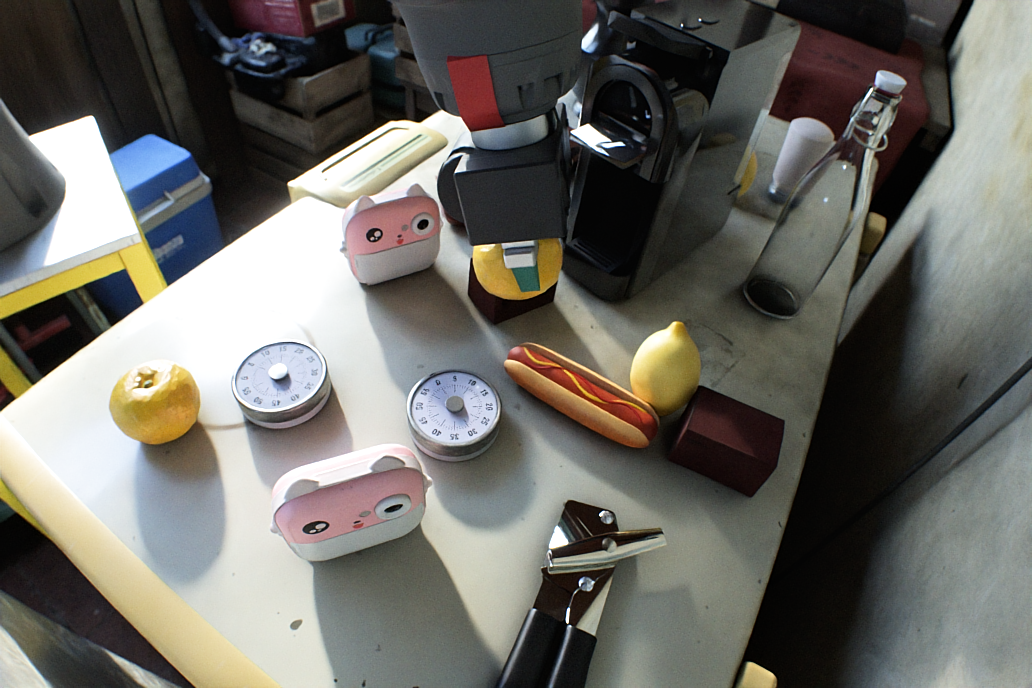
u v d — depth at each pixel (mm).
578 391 486
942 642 350
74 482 419
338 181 693
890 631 424
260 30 1777
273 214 2068
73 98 1542
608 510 435
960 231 701
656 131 450
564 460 473
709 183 568
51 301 1707
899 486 546
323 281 586
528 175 331
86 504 408
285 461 450
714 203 617
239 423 467
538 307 585
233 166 2125
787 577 736
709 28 458
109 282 1506
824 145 675
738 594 411
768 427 449
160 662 1098
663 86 428
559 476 463
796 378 555
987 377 469
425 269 610
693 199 562
